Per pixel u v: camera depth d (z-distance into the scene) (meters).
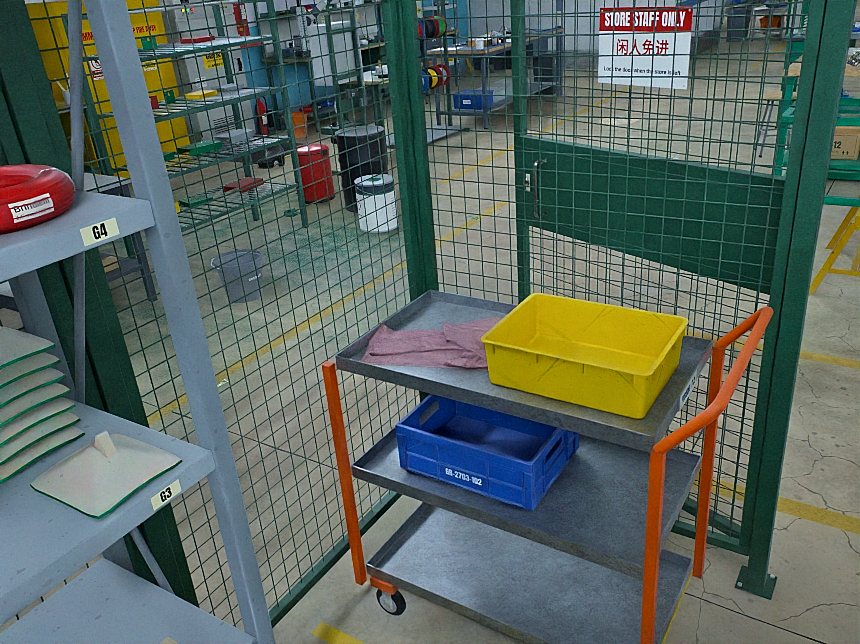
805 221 1.758
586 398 1.639
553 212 2.517
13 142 1.287
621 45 2.092
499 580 2.137
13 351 1.120
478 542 2.281
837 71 1.607
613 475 1.969
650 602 1.625
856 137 5.573
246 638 1.334
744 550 2.225
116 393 1.532
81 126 1.036
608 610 2.014
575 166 2.373
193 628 1.364
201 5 4.910
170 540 1.737
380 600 2.242
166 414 3.399
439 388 1.740
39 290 1.306
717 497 2.366
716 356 1.831
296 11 8.540
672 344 1.635
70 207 0.982
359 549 2.152
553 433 1.901
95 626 1.389
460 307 2.178
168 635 1.355
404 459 2.028
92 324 1.459
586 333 1.893
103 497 1.052
